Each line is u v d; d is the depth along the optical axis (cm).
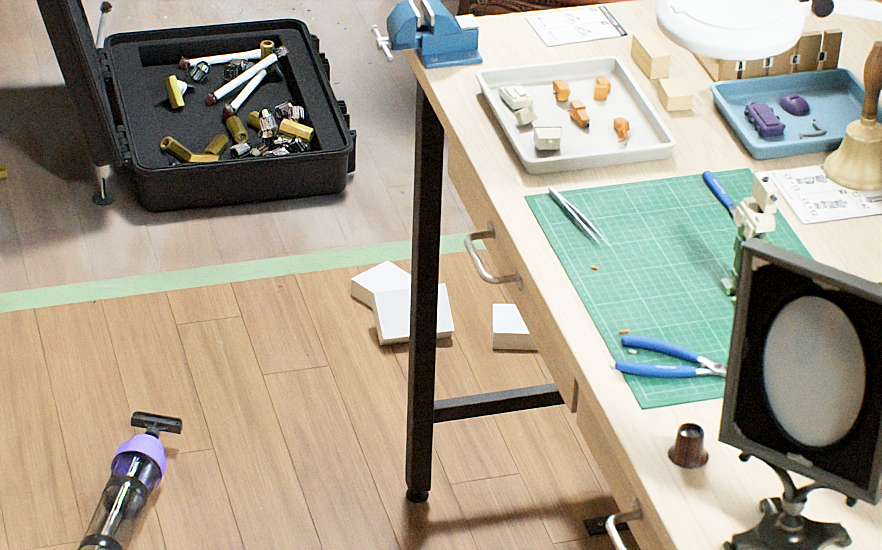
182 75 404.2
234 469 322.0
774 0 216.0
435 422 311.0
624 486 220.9
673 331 229.3
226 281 359.4
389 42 271.4
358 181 384.7
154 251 365.7
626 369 222.9
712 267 238.8
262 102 397.5
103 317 350.6
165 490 317.8
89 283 357.7
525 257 239.5
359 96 407.7
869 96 249.5
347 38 424.9
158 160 373.0
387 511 315.8
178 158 376.4
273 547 308.9
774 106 266.2
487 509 316.8
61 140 392.2
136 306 353.2
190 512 314.2
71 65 354.8
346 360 343.7
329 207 377.9
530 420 333.4
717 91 264.8
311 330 349.7
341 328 350.3
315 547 309.2
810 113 265.2
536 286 235.8
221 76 404.3
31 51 416.9
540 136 254.8
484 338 349.5
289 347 345.9
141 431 328.3
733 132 261.7
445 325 346.9
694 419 218.1
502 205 247.5
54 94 404.7
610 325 229.8
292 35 408.7
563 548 310.7
